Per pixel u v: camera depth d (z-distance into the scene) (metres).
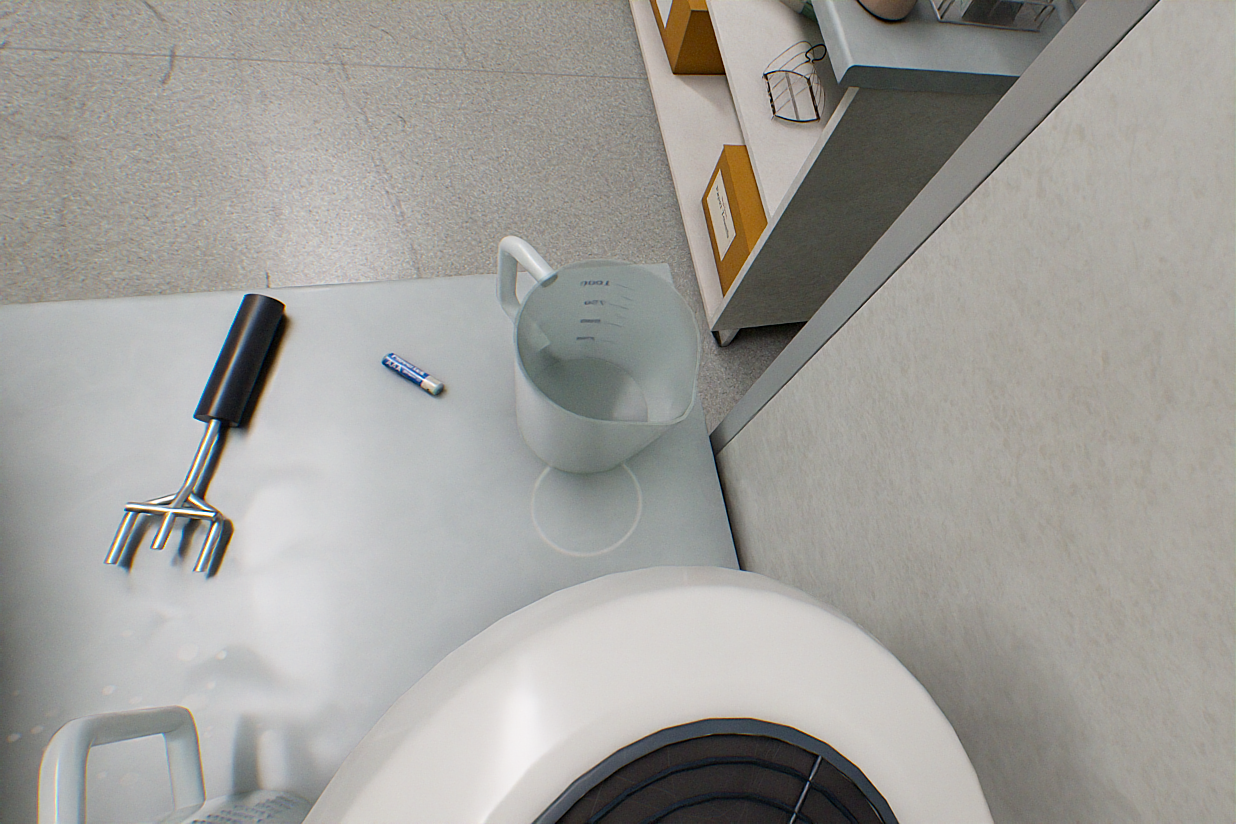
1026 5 1.038
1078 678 0.281
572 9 1.843
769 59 1.388
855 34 0.890
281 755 0.463
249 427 0.517
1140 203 0.230
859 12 0.906
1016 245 0.281
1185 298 0.220
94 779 0.429
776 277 1.395
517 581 0.546
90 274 1.269
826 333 0.436
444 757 0.201
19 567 0.448
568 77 1.769
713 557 0.607
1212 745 0.231
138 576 0.467
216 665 0.466
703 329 1.671
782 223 1.201
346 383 0.549
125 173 1.343
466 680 0.216
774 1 1.447
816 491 0.471
